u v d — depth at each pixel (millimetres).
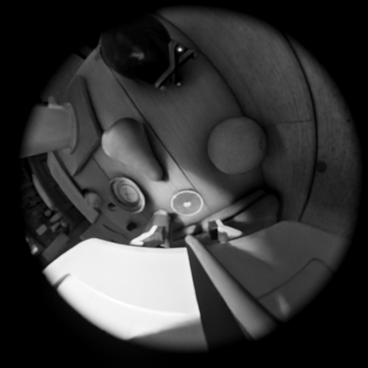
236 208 177
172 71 66
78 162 122
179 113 123
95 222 229
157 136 139
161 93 107
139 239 65
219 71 91
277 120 74
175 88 105
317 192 54
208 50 65
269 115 81
